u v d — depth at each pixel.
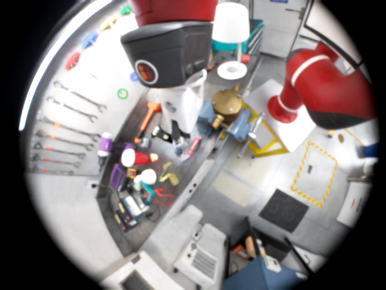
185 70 0.069
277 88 0.476
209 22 0.051
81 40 0.145
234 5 0.179
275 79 1.290
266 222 0.782
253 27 0.520
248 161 1.112
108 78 0.340
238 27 0.222
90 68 0.249
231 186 1.085
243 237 0.678
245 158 1.136
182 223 0.888
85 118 0.321
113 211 0.501
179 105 0.118
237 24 0.211
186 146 0.463
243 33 0.245
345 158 0.544
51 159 0.191
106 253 0.223
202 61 0.081
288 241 0.530
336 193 0.492
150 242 0.491
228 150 1.242
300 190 0.754
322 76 0.101
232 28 0.228
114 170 0.522
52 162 0.197
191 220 0.975
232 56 0.562
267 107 0.469
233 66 0.504
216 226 0.959
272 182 0.929
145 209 0.410
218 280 0.324
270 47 1.280
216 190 1.129
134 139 0.614
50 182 0.186
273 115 0.437
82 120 0.310
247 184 1.029
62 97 0.188
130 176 0.491
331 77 0.084
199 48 0.067
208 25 0.053
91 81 0.283
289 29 0.754
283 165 0.938
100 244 0.246
